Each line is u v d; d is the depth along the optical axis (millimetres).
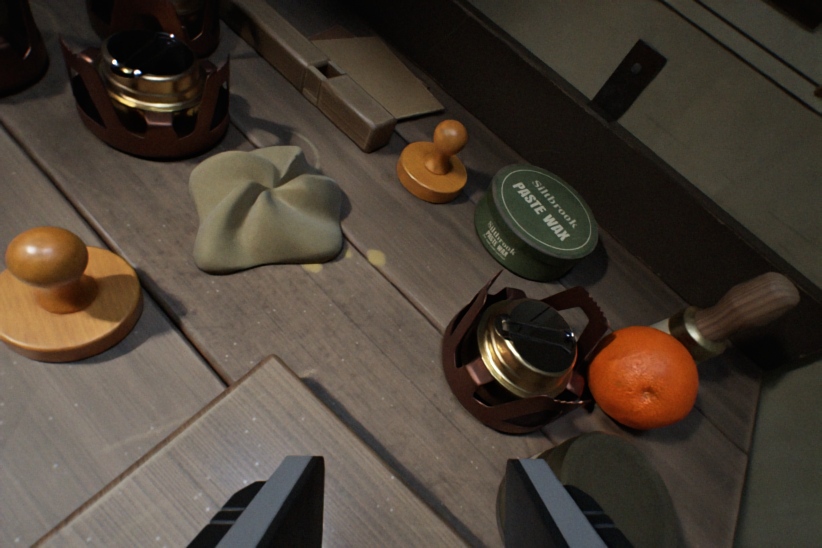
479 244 394
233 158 302
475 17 452
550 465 236
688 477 335
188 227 299
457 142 370
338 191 347
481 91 488
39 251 195
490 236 382
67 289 220
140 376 239
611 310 410
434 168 396
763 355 436
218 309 275
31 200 270
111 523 174
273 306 290
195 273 283
